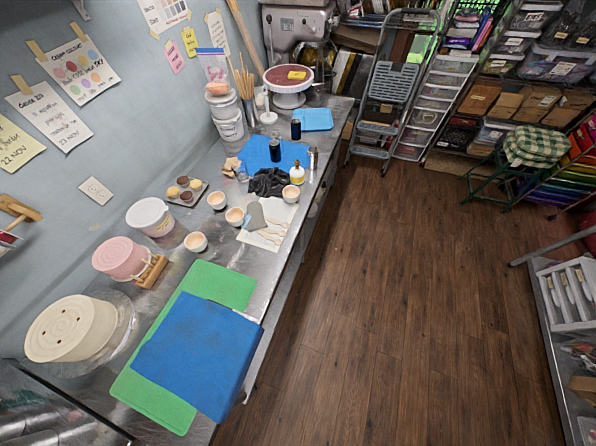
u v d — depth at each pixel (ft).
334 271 6.000
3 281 2.308
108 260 2.667
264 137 4.437
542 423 4.192
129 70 2.851
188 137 4.105
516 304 5.374
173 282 2.833
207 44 3.905
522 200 7.099
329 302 5.552
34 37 2.034
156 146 3.532
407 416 4.311
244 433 4.258
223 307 2.591
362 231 6.669
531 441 4.064
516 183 6.829
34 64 2.080
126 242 2.798
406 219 6.853
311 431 4.239
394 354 4.887
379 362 4.815
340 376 4.701
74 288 2.984
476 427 4.192
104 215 3.078
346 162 8.063
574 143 5.323
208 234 3.219
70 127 2.449
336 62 6.269
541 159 5.282
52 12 2.094
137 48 2.866
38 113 2.192
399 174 7.933
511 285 5.628
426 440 4.117
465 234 6.488
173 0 3.122
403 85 5.790
